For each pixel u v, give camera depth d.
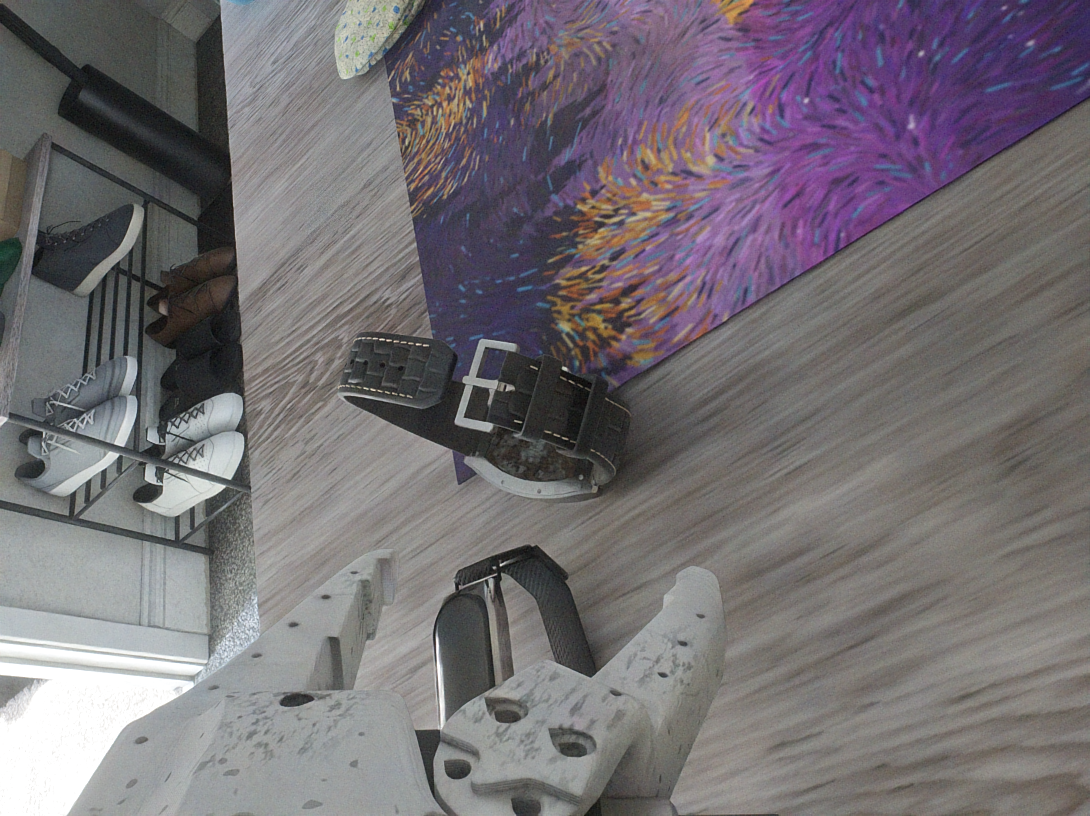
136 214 1.944
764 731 0.198
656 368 0.256
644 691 0.128
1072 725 0.162
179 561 1.839
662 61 0.302
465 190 0.351
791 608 0.204
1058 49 0.211
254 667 0.133
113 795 0.101
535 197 0.320
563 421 0.200
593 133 0.312
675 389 0.249
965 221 0.212
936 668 0.180
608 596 0.238
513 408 0.195
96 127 2.349
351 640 0.152
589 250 0.291
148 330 2.144
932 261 0.213
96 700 1.990
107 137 2.384
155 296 2.209
